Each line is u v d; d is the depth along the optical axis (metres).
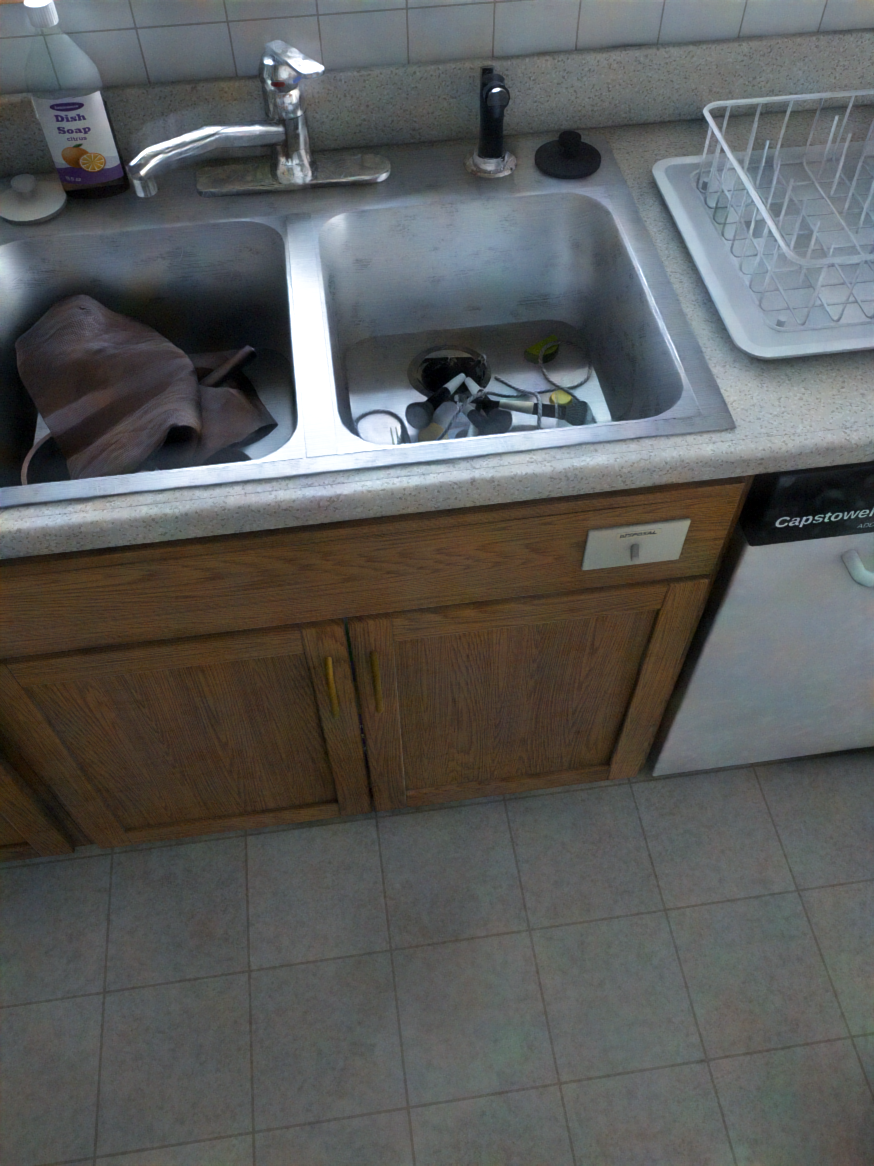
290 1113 1.431
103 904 1.614
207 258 1.223
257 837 1.681
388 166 1.240
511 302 1.338
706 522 1.064
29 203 1.198
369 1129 1.418
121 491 0.932
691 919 1.592
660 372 1.073
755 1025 1.497
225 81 1.201
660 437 0.973
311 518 0.945
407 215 1.216
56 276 1.214
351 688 1.248
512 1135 1.412
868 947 1.564
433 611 1.138
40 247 1.181
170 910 1.608
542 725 1.427
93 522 0.915
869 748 1.771
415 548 1.029
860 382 1.018
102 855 1.664
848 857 1.652
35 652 1.087
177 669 1.169
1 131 1.208
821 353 1.019
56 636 1.065
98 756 1.315
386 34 1.191
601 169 1.253
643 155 1.277
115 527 0.917
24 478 1.092
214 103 1.217
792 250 1.116
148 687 1.193
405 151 1.282
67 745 1.279
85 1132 1.418
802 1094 1.440
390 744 1.390
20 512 0.921
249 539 0.983
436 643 1.204
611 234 1.197
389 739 1.377
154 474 0.956
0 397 1.152
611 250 1.202
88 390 1.135
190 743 1.322
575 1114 1.427
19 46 1.144
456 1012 1.511
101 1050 1.483
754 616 1.240
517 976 1.542
